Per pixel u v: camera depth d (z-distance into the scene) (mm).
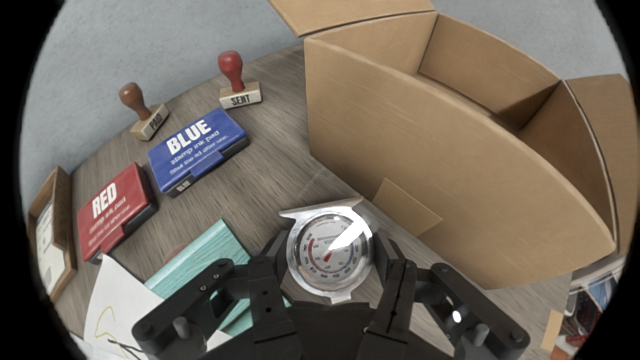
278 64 314
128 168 148
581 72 327
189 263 122
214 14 239
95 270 100
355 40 133
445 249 127
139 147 191
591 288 245
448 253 127
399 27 169
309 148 200
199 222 145
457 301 61
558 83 153
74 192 141
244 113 231
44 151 106
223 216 151
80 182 151
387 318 51
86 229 103
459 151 78
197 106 239
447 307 75
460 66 247
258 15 295
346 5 126
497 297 114
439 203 106
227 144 174
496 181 71
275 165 185
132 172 146
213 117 194
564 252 54
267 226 149
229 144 175
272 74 292
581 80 119
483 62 219
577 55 310
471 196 86
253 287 64
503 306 109
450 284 69
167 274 114
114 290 94
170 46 219
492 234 87
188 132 180
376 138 112
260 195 165
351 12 127
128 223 123
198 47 254
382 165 123
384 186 135
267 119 225
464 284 68
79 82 130
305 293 121
